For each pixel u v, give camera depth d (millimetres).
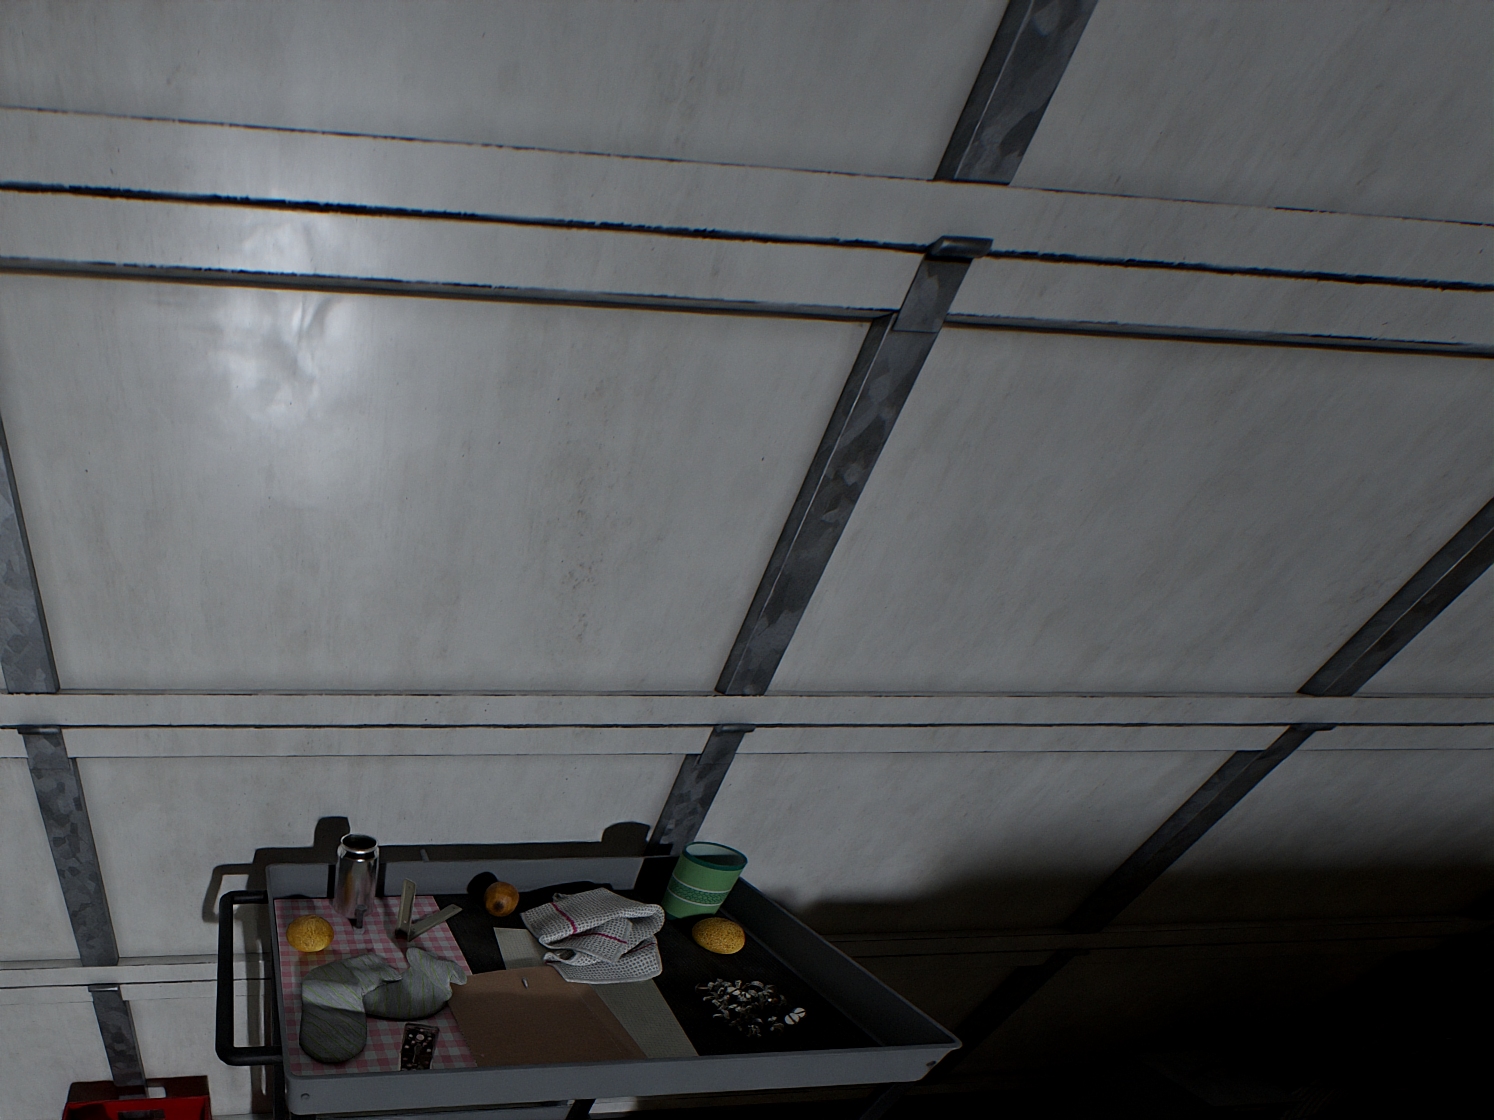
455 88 591
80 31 554
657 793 1098
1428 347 773
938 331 712
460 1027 760
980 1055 1710
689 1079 675
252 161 591
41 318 664
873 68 605
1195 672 1039
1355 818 1275
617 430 767
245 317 677
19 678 863
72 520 778
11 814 1020
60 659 878
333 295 672
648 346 720
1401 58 630
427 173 605
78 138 574
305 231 622
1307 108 646
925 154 644
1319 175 678
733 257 659
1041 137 643
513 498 803
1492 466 877
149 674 901
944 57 605
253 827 1073
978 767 1120
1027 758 1117
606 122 612
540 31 575
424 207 619
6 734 910
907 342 716
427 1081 637
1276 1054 1599
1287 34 614
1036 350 753
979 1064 1738
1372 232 690
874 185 635
